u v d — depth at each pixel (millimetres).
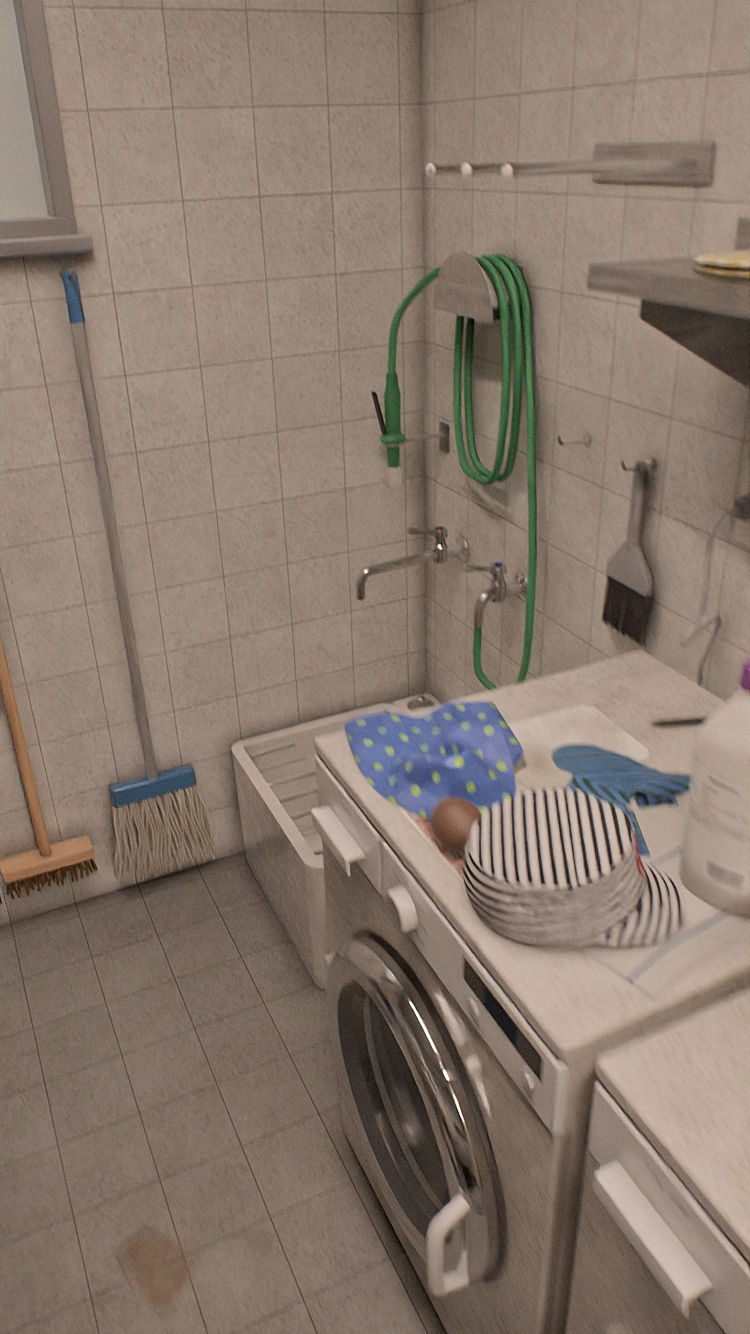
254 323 1950
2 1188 1692
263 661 2287
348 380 2086
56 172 1687
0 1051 1956
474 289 1715
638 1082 851
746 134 1235
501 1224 1157
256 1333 1471
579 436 1697
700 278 1059
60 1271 1562
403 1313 1491
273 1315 1494
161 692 2206
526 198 1678
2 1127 1801
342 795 1296
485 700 1443
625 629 1656
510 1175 1072
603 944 997
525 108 1624
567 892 949
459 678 2338
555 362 1711
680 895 1041
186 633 2171
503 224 1757
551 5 1508
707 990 950
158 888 2379
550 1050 914
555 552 1846
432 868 1112
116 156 1722
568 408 1707
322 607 2294
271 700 2342
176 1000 2062
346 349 2055
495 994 988
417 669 2492
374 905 1292
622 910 979
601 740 1332
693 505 1478
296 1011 2027
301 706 2386
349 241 1962
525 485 1887
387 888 1216
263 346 1977
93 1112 1825
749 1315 739
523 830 1002
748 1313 739
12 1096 1860
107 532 1949
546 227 1647
